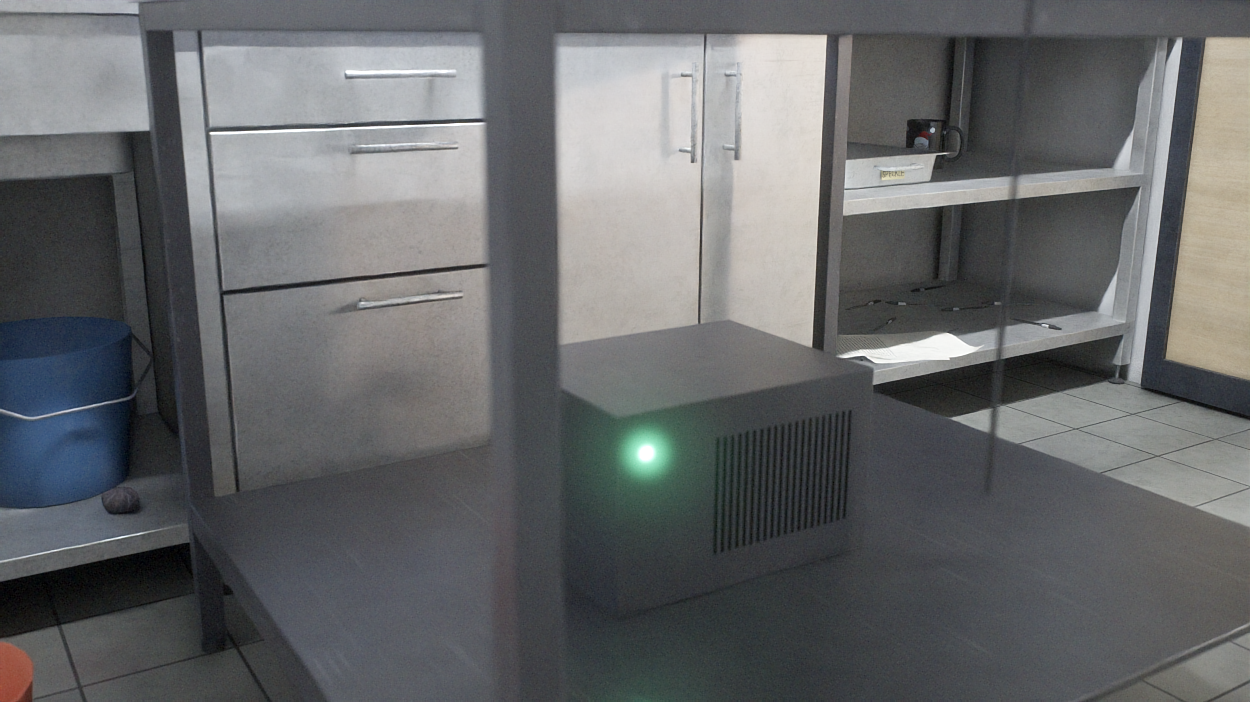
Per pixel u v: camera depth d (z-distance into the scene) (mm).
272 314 1729
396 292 1826
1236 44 2562
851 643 1208
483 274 1900
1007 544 1445
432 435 1914
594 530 1269
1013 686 1130
